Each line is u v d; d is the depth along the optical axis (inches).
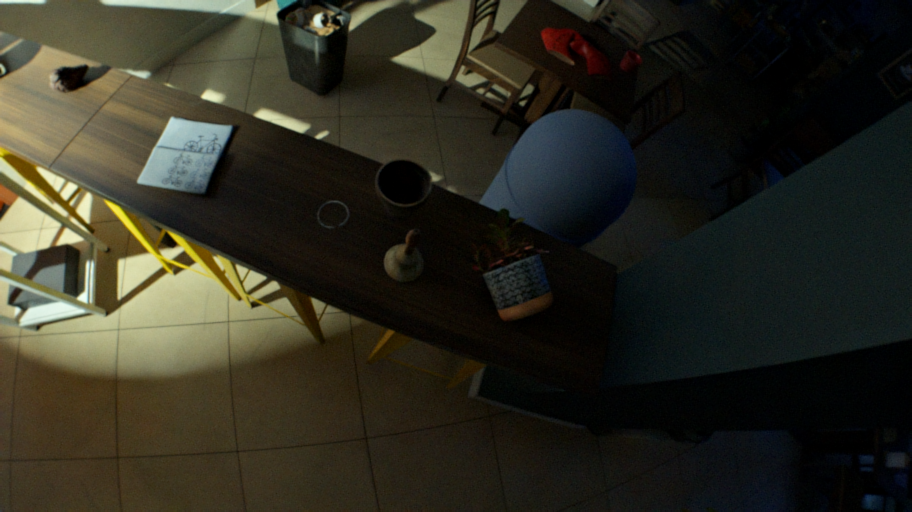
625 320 30.92
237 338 59.27
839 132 98.94
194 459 49.74
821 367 13.65
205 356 56.41
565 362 30.34
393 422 61.96
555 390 38.02
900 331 9.39
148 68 69.73
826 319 12.99
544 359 29.94
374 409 61.91
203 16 74.75
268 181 28.86
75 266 47.74
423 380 66.11
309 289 26.85
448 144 86.46
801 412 21.43
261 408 56.40
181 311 57.60
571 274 33.59
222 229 26.38
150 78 71.28
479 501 60.36
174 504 45.92
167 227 25.43
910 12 153.82
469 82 96.61
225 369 56.79
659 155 109.83
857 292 11.77
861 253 12.01
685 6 188.60
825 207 14.58
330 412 59.63
